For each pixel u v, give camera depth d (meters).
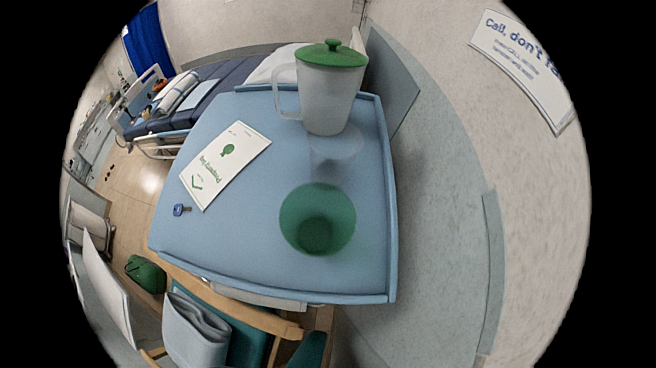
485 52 0.073
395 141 0.434
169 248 0.194
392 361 0.209
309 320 0.869
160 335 0.418
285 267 0.213
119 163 1.089
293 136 0.298
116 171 1.034
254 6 0.859
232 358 0.377
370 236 0.240
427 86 0.253
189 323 0.297
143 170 1.109
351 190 0.266
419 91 0.286
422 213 0.275
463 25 0.081
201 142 0.279
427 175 0.271
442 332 0.138
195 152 0.269
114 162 1.079
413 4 0.181
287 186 0.258
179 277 0.332
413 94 0.313
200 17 0.705
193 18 0.654
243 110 0.321
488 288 0.099
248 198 0.244
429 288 0.206
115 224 0.797
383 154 0.292
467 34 0.086
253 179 0.257
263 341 0.446
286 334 0.321
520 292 0.053
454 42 0.127
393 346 0.233
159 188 1.067
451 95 0.184
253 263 0.210
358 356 0.369
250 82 0.618
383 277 0.219
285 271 0.211
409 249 0.298
